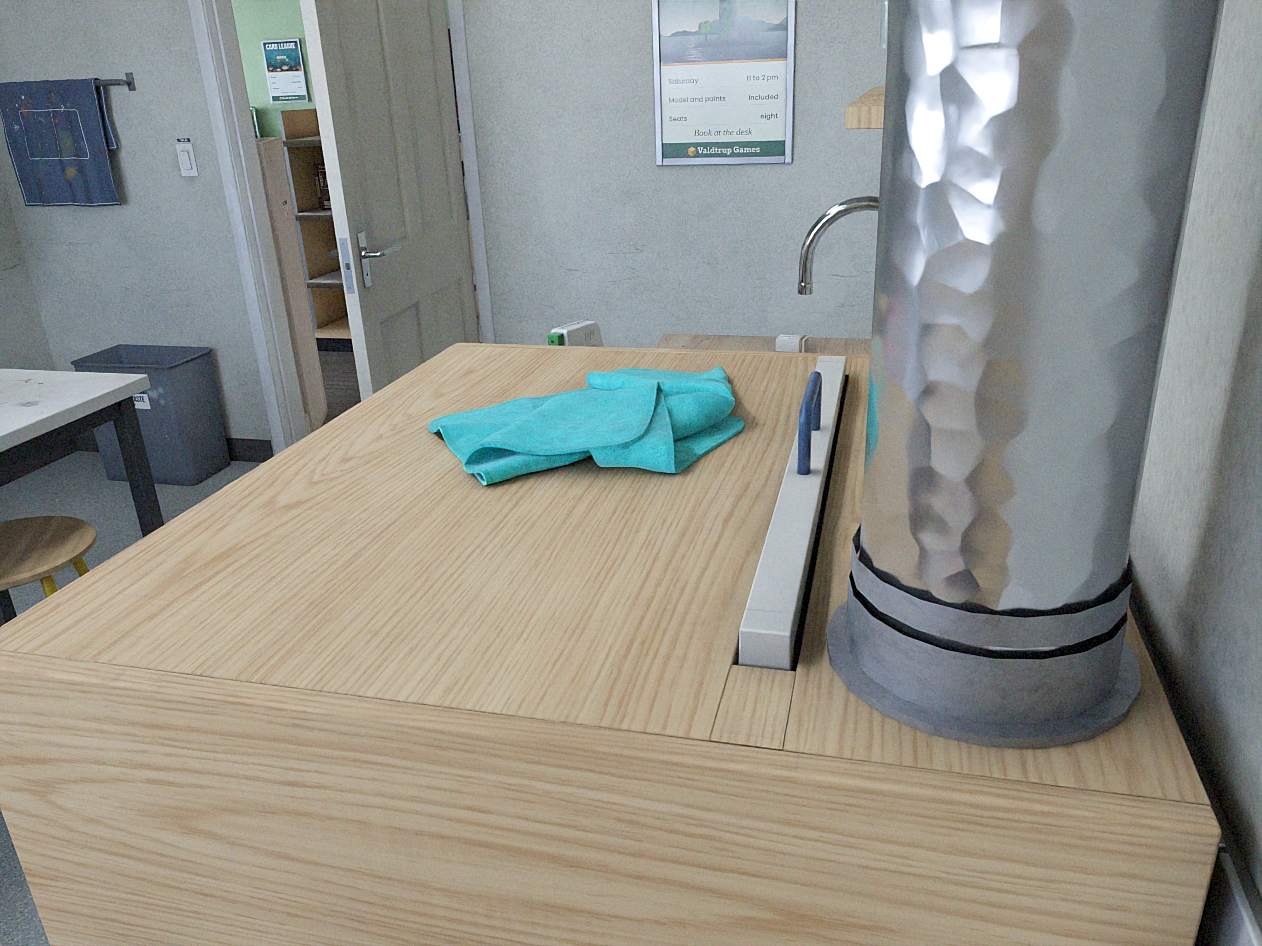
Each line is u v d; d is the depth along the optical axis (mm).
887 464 333
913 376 312
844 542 475
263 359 3894
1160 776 312
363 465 596
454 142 3322
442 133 3246
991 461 304
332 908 405
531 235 3434
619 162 3260
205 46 3456
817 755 330
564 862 361
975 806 307
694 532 491
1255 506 333
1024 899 316
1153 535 454
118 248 3882
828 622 407
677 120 3154
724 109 3106
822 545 473
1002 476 304
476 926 387
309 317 4466
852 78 2987
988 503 309
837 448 592
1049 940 320
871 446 345
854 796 318
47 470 4107
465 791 360
